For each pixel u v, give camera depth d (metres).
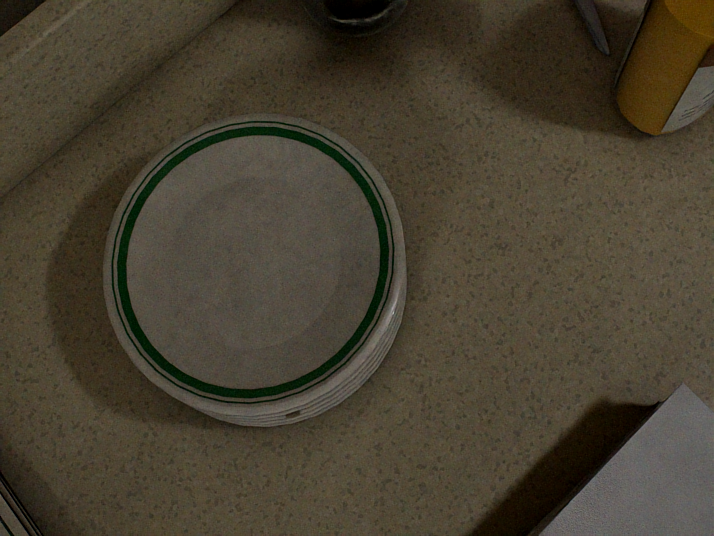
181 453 0.522
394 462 0.513
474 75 0.582
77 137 0.587
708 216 0.543
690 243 0.539
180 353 0.475
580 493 0.453
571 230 0.547
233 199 0.503
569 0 0.593
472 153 0.566
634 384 0.517
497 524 0.499
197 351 0.476
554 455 0.508
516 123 0.570
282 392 0.461
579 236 0.545
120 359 0.541
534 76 0.579
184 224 0.501
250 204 0.502
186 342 0.478
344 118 0.579
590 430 0.511
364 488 0.510
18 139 0.546
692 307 0.528
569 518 0.449
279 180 0.505
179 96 0.591
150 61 0.585
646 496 0.450
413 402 0.522
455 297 0.539
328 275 0.486
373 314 0.470
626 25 0.585
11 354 0.547
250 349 0.477
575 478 0.504
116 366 0.540
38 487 0.522
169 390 0.465
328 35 0.597
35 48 0.498
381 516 0.505
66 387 0.538
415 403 0.522
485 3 0.597
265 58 0.595
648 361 0.520
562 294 0.535
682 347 0.521
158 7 0.550
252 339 0.479
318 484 0.512
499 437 0.513
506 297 0.537
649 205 0.548
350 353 0.465
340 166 0.498
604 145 0.561
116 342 0.545
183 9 0.570
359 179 0.494
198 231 0.499
